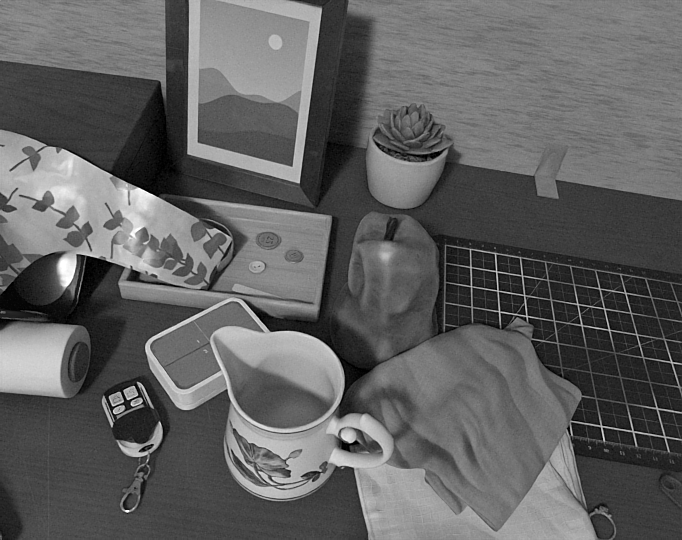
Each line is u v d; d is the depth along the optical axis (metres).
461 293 0.539
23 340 0.398
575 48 0.583
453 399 0.424
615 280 0.573
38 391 0.403
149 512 0.380
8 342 0.396
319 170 0.573
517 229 0.614
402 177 0.574
